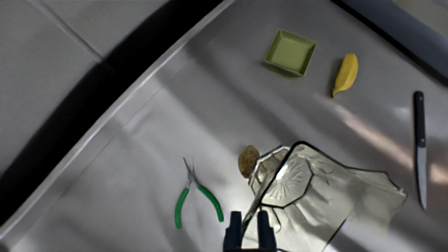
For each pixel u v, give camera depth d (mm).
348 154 431
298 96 467
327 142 441
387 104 444
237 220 230
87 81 415
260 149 451
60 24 299
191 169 445
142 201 451
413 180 405
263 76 484
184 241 426
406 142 423
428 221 386
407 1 414
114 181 466
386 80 455
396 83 451
